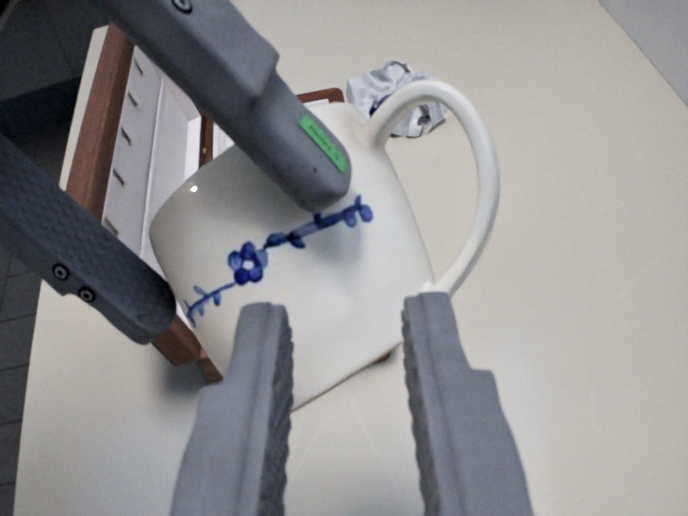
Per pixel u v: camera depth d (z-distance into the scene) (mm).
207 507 95
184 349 463
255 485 100
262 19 877
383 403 494
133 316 209
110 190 443
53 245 196
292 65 793
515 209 599
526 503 92
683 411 450
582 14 797
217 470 102
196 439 109
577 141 646
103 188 400
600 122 661
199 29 141
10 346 1518
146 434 502
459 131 677
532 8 817
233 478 100
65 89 2004
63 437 508
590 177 613
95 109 439
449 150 660
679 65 658
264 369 127
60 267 197
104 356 555
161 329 217
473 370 121
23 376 1456
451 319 138
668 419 449
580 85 704
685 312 503
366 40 808
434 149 664
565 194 603
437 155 658
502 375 495
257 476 102
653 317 506
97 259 208
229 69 145
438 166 647
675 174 601
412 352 137
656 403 459
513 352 506
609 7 789
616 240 561
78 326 579
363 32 821
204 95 150
